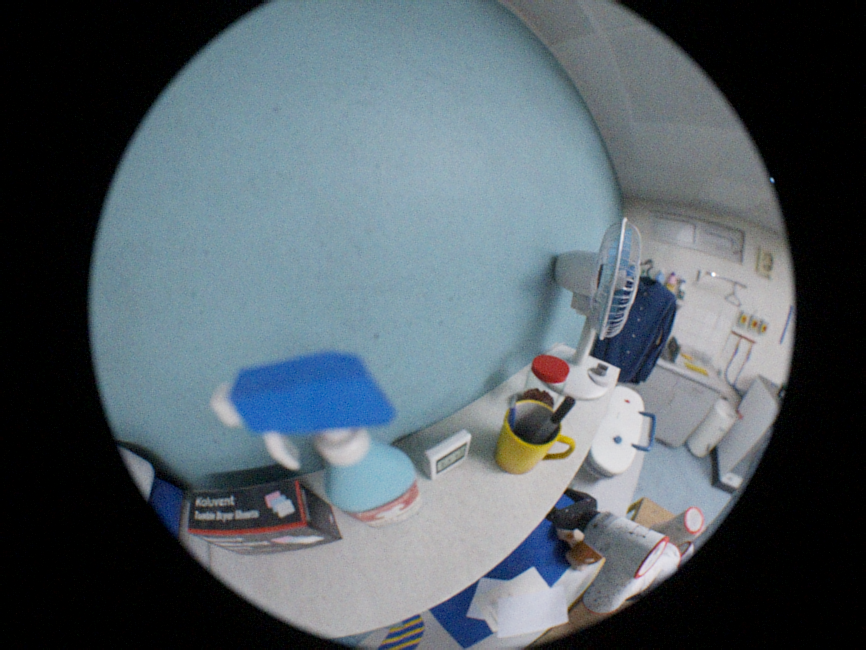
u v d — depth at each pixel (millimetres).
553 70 232
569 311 589
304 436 167
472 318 279
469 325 279
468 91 157
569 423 275
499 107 192
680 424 689
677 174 484
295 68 53
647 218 1171
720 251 531
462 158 191
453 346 272
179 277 62
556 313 501
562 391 348
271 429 55
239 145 64
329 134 107
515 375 433
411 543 112
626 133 456
